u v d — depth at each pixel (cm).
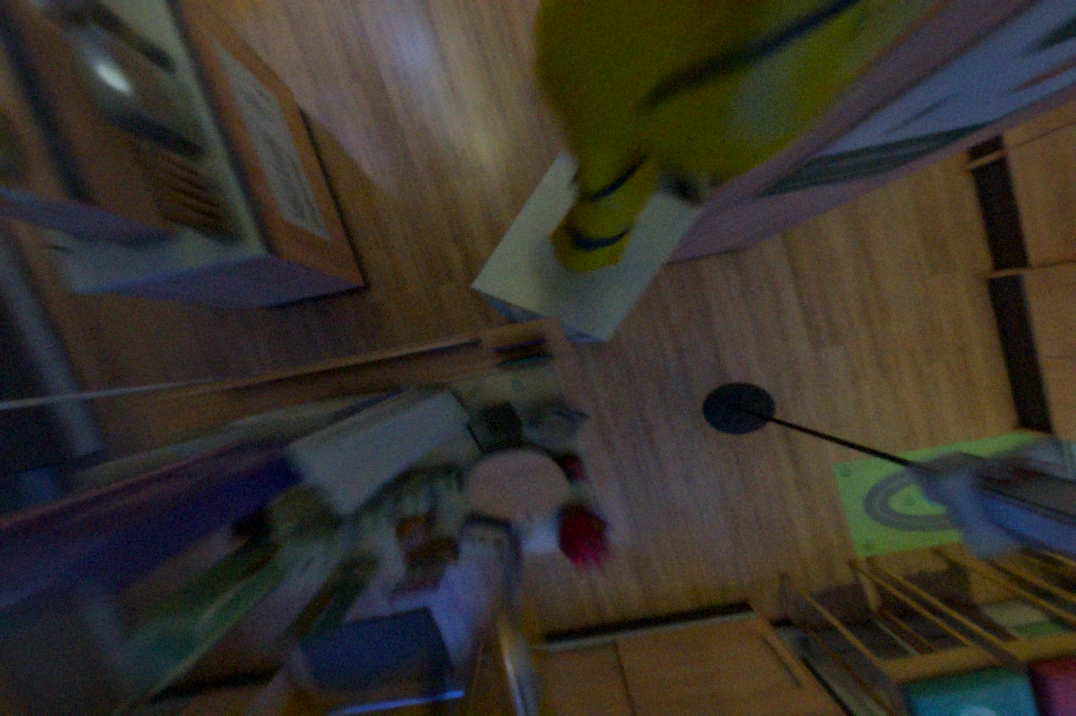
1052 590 111.4
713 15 13.6
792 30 12.5
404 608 135.1
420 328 124.8
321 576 50.3
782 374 123.7
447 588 134.0
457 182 119.8
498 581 133.3
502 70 116.2
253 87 89.6
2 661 108.8
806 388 124.0
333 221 108.9
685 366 124.1
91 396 37.7
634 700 103.3
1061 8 28.0
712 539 129.9
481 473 43.6
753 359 123.4
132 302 126.1
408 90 117.4
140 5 67.9
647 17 14.3
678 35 14.4
